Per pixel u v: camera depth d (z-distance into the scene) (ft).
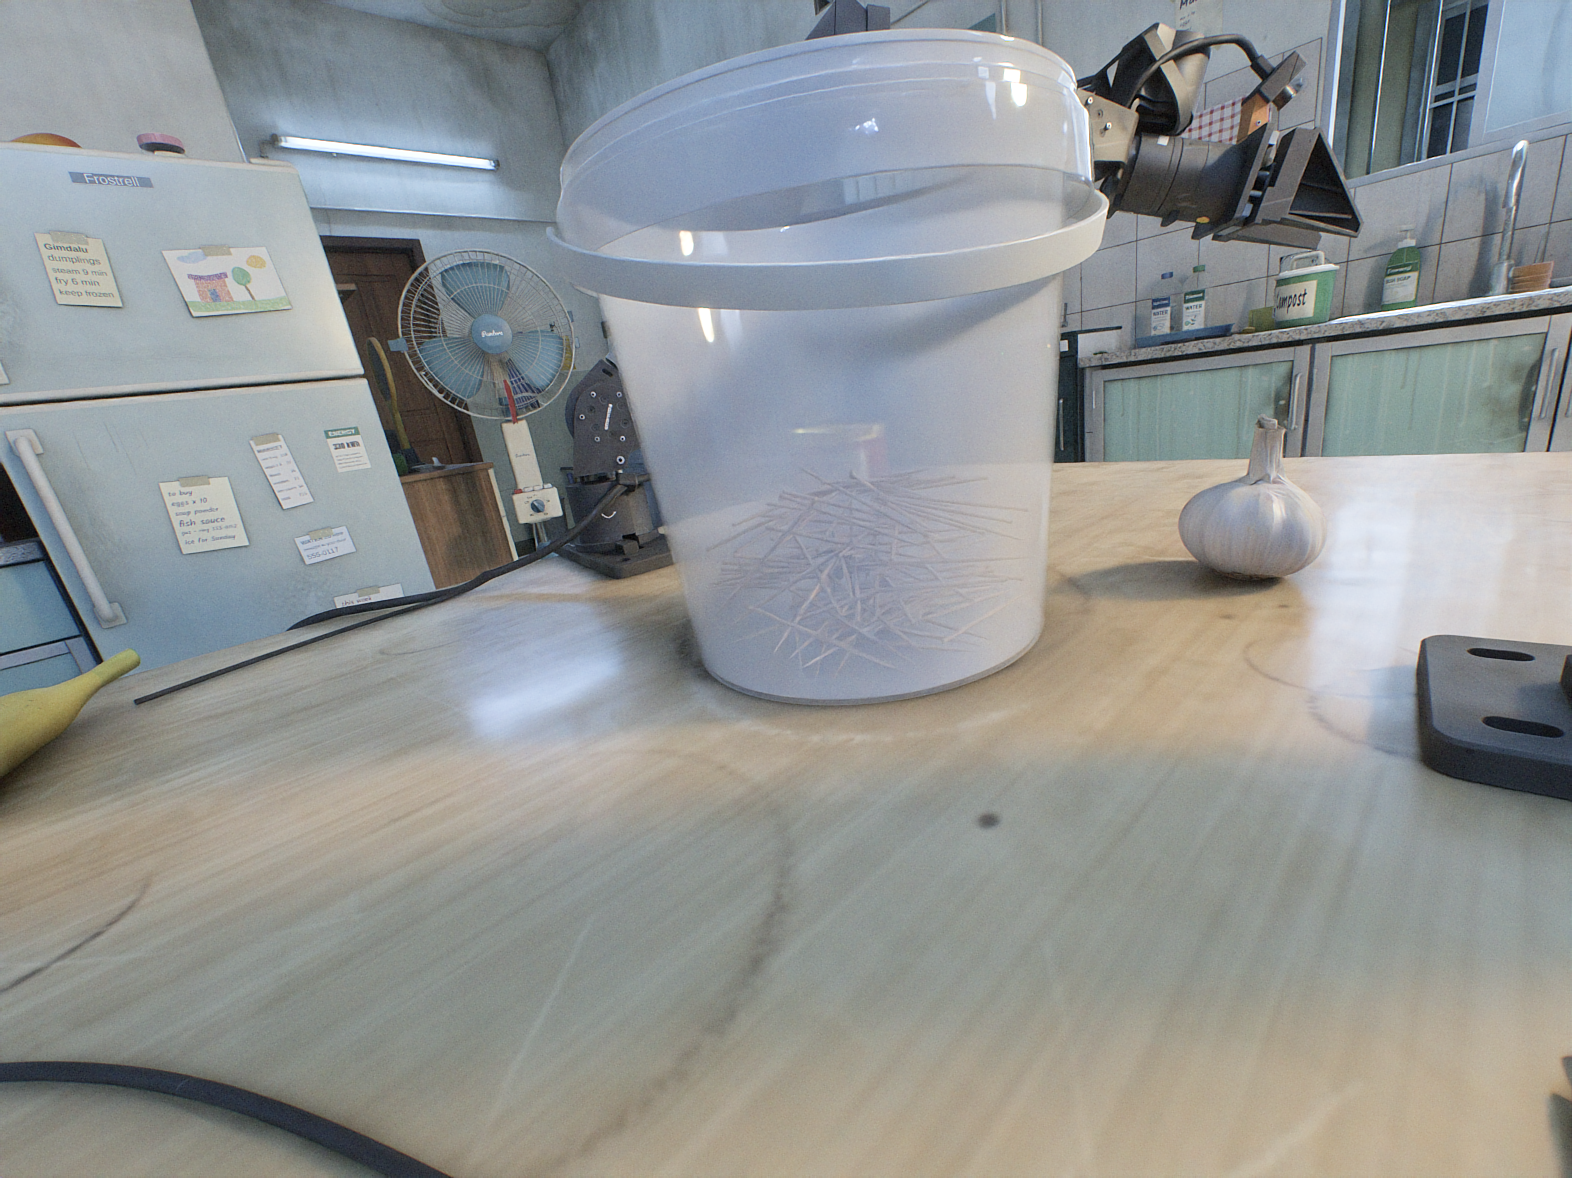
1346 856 0.469
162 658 3.930
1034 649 0.875
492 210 14.323
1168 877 0.474
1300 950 0.405
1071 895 0.471
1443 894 0.428
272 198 4.001
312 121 12.082
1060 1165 0.315
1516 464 1.429
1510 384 4.600
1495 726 0.546
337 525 4.440
